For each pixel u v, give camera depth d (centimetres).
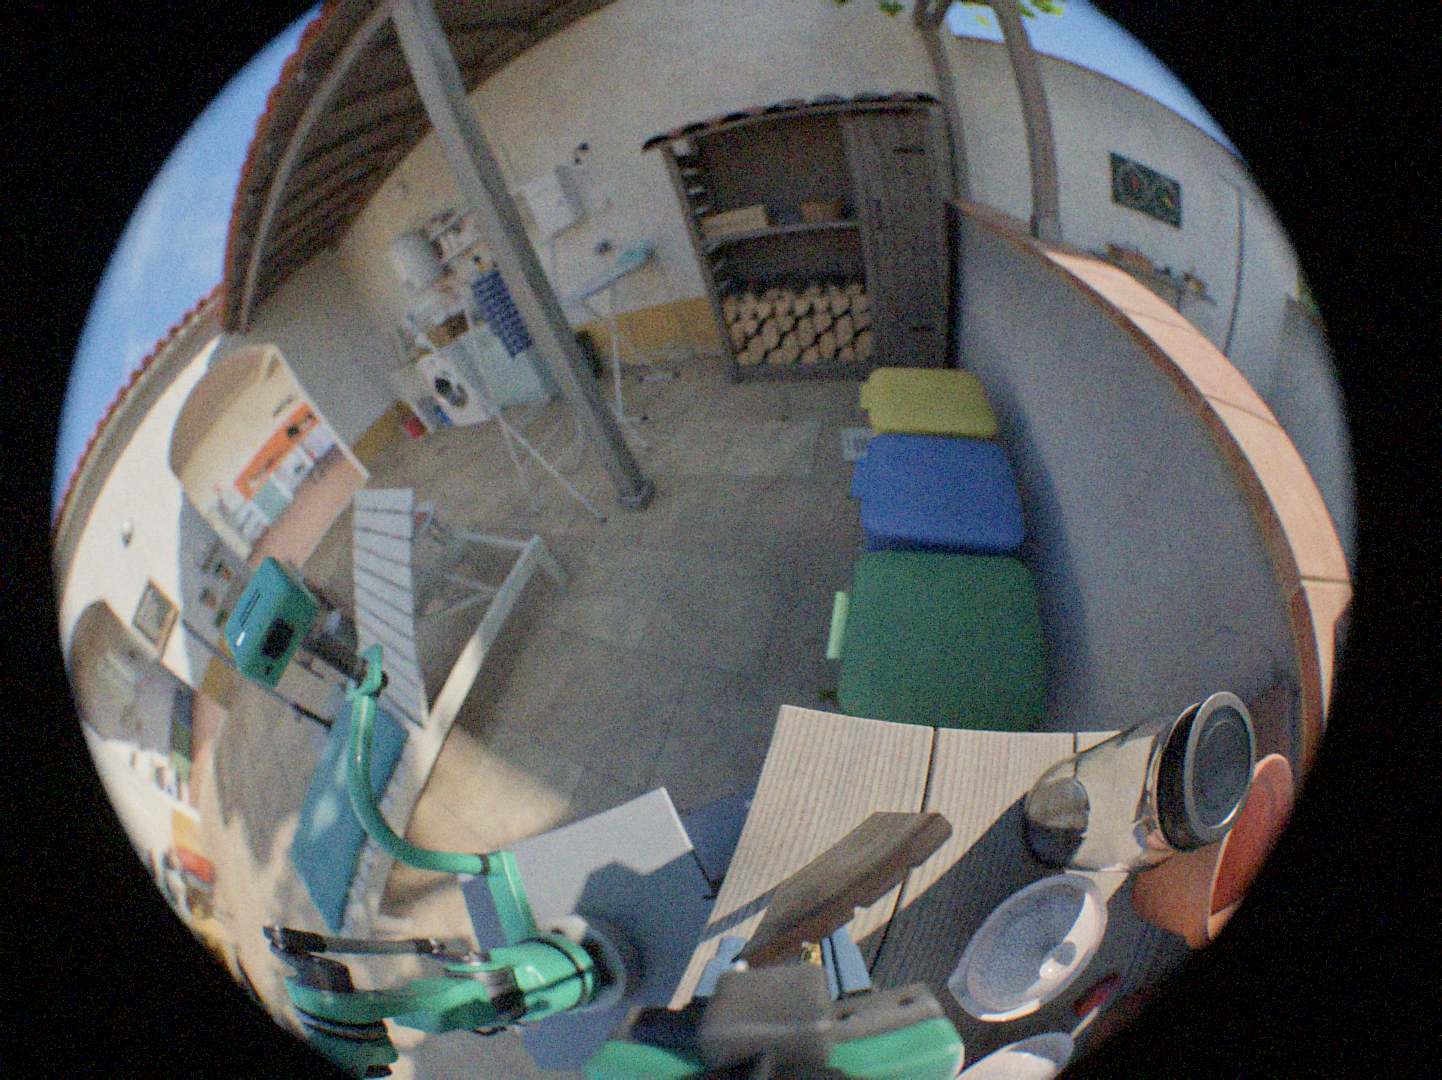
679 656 130.5
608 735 117.0
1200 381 19.8
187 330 104.6
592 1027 20.4
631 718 119.4
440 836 98.2
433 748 100.3
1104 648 44.5
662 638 137.0
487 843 96.0
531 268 106.1
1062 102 53.8
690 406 238.4
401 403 410.9
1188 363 22.3
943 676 55.1
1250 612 11.5
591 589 161.3
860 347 200.3
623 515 186.8
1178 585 26.7
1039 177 51.8
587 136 164.8
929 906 16.2
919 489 81.6
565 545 184.4
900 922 16.1
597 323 288.0
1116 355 40.4
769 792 26.0
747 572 146.0
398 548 101.1
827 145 141.7
